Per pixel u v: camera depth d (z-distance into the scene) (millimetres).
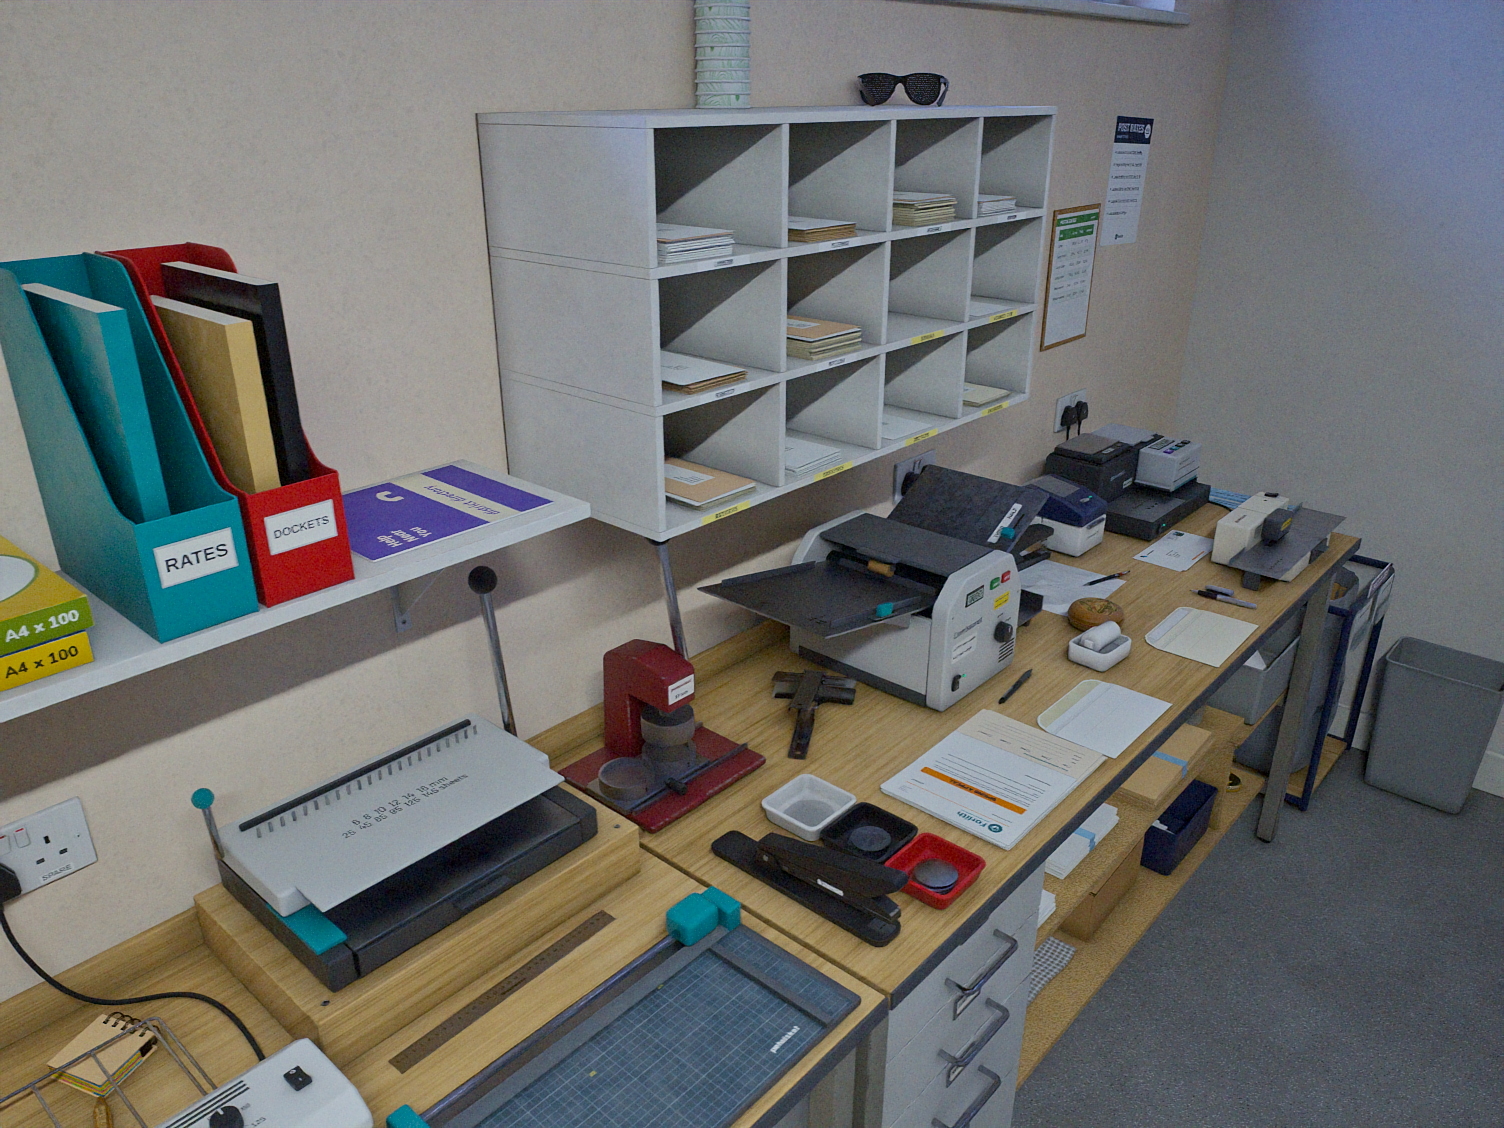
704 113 1296
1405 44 2722
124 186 1091
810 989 1259
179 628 995
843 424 1698
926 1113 1577
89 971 1245
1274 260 3074
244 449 1027
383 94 1264
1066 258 2587
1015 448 2662
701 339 1530
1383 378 2980
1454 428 2902
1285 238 3039
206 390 1045
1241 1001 2393
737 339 1485
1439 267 2817
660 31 1535
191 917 1323
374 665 1462
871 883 1326
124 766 1246
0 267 1026
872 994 1271
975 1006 1609
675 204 1487
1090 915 2268
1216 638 2082
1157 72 2699
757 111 1400
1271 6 2892
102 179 1075
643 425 1321
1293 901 2688
